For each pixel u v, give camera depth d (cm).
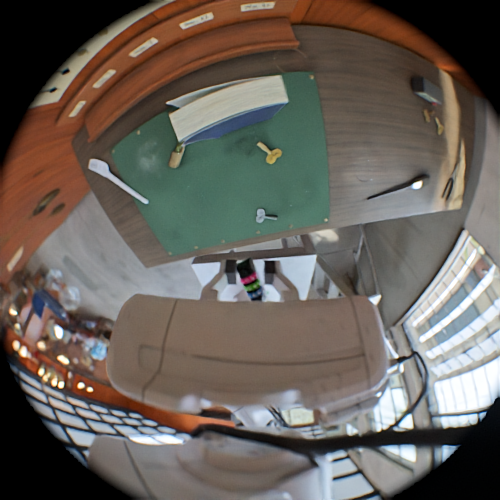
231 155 28.2
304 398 6.2
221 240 42.4
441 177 26.8
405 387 68.3
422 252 68.4
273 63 15.5
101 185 27.4
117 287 200.4
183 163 28.2
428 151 22.8
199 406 5.5
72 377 196.3
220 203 35.3
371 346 8.0
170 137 23.9
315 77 17.1
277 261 14.3
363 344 8.2
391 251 103.8
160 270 173.7
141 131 21.5
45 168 13.3
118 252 150.9
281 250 48.2
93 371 389.5
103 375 437.2
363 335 8.7
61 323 300.1
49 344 206.1
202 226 39.2
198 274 49.2
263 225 39.9
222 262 13.8
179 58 12.0
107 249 146.3
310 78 17.2
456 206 32.5
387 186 32.2
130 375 5.5
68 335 260.7
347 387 6.4
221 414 524.6
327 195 34.6
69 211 93.9
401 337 92.8
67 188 42.4
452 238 42.8
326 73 16.1
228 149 27.3
